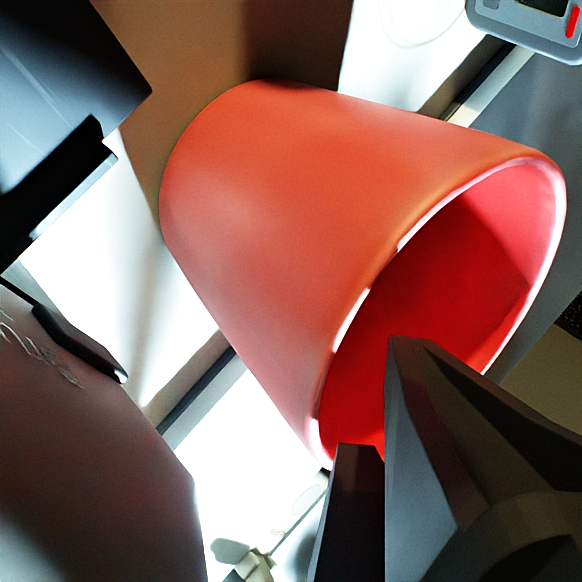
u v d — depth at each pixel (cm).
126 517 9.9
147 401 27.3
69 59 11.8
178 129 20.7
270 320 16.4
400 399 11.5
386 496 10.1
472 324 23.2
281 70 22.2
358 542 14.5
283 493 37.4
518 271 22.0
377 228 14.5
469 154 15.3
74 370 12.0
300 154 17.0
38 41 11.3
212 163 19.0
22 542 7.5
